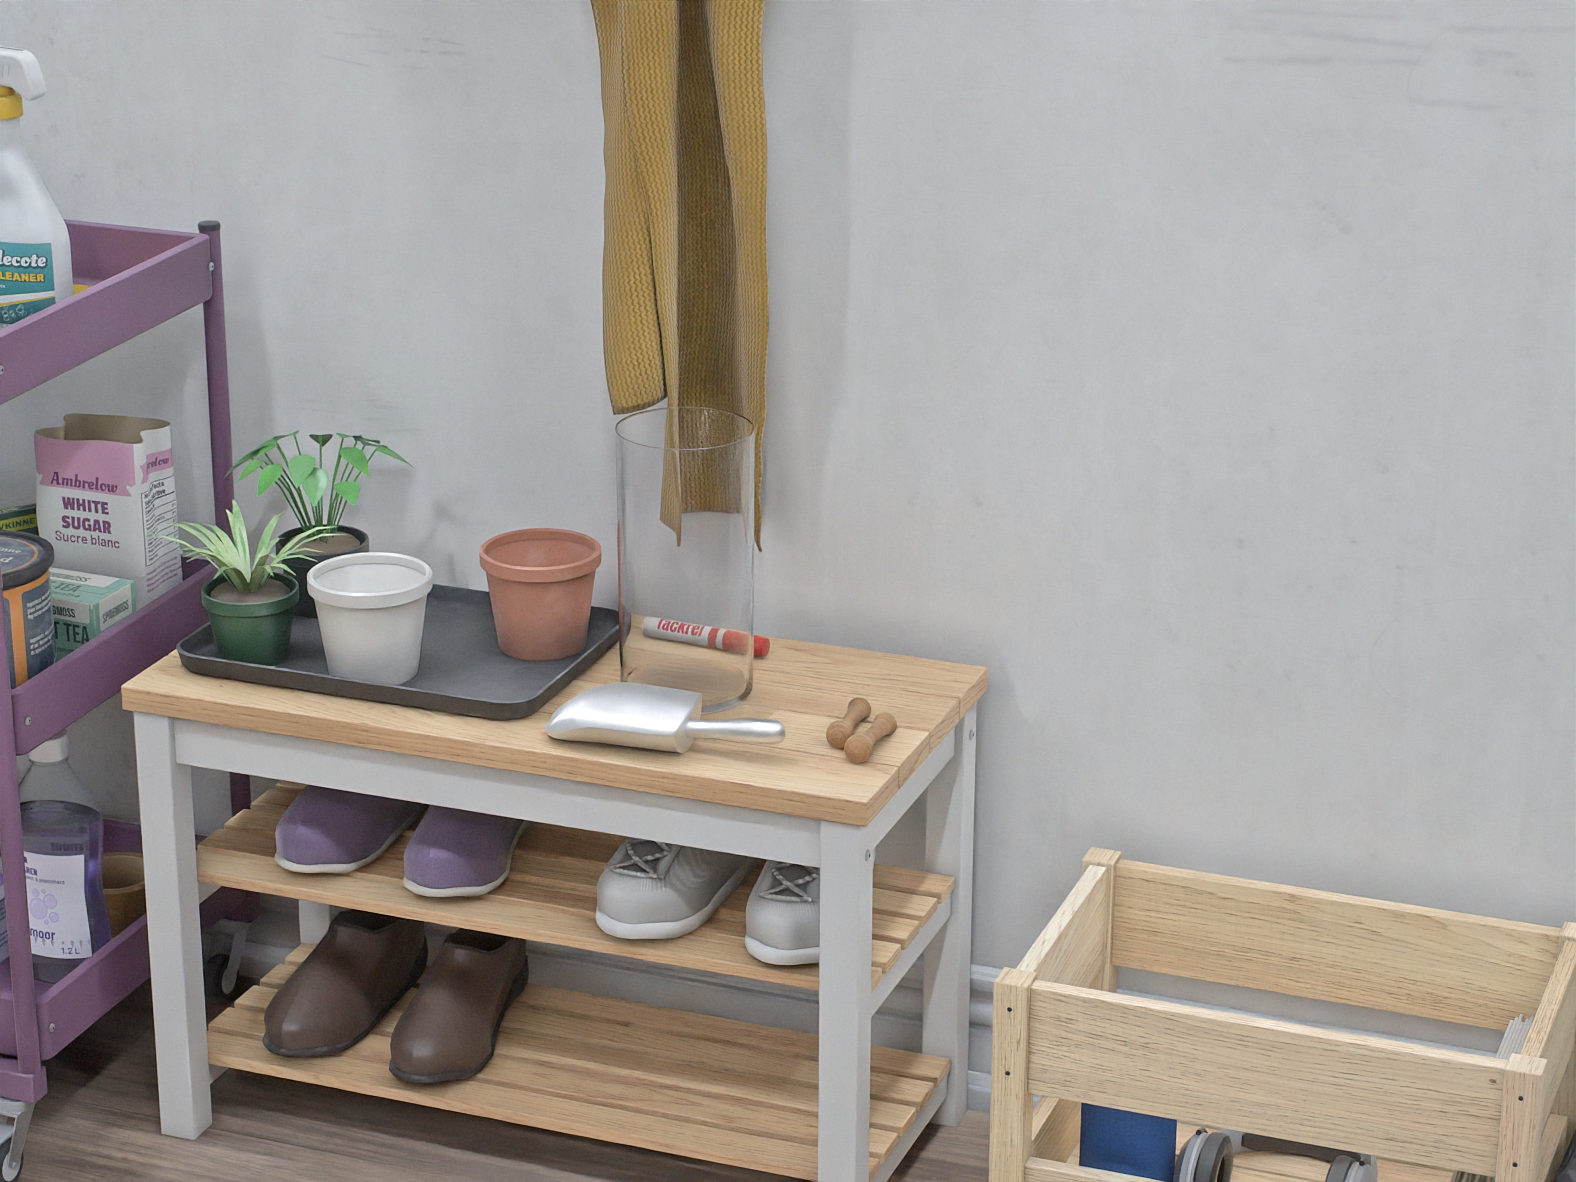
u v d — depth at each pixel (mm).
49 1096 3441
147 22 3382
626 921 3130
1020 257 3143
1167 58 3035
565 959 3546
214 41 3363
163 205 3443
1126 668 3239
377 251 3375
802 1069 3339
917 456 3244
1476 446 3051
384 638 3170
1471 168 2973
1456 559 3091
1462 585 3097
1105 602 3225
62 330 3128
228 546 3252
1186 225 3079
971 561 3259
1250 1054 2959
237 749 3201
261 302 3440
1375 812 3198
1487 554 3080
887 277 3196
